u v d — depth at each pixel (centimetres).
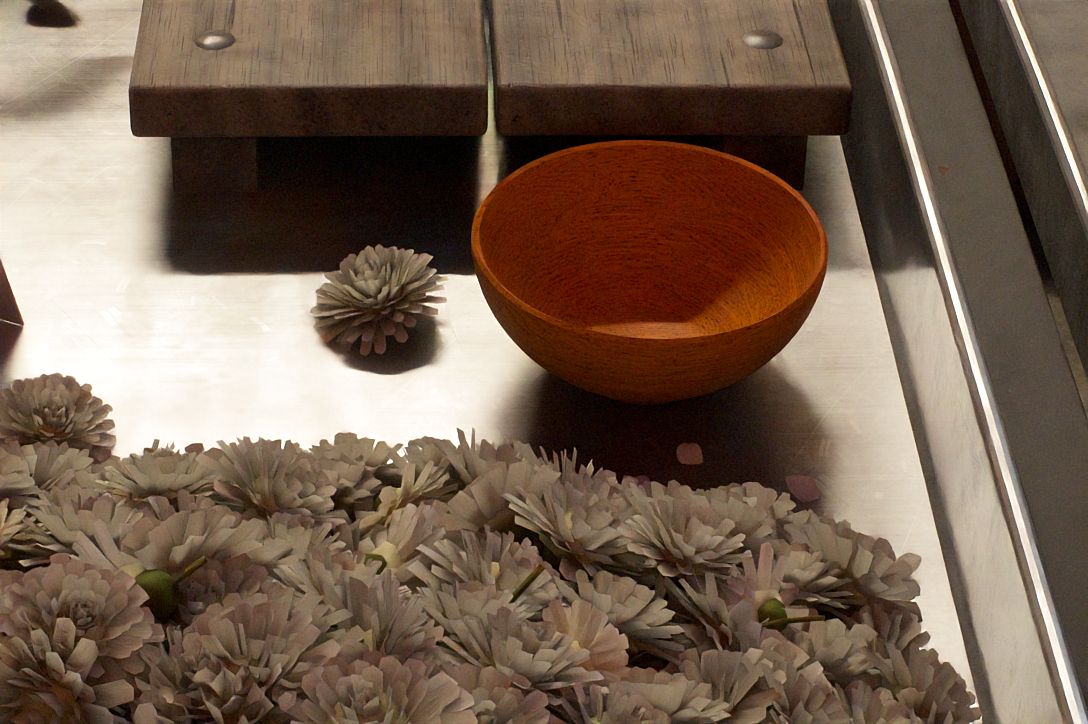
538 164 95.8
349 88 100.2
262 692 61.7
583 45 103.2
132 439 91.4
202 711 62.5
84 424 90.0
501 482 79.9
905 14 117.0
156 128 100.6
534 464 84.7
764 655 74.4
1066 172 95.8
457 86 100.4
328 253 100.5
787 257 95.0
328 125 100.9
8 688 63.3
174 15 104.4
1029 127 103.8
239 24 103.9
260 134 101.0
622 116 101.4
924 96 111.6
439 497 83.4
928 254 92.0
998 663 81.3
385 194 103.7
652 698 67.7
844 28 108.2
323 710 62.0
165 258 99.9
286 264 99.8
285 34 103.3
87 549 67.9
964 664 83.9
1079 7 117.1
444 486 84.8
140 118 100.3
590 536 77.2
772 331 89.0
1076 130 109.0
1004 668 80.6
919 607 85.9
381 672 61.9
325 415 92.8
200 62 101.3
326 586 67.8
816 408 94.0
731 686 73.6
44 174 104.1
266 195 103.4
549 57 102.4
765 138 103.4
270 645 62.8
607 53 102.8
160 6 105.0
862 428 93.1
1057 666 75.3
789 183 104.6
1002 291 100.7
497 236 94.4
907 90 111.9
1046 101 99.2
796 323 90.1
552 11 105.5
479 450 85.7
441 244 101.2
